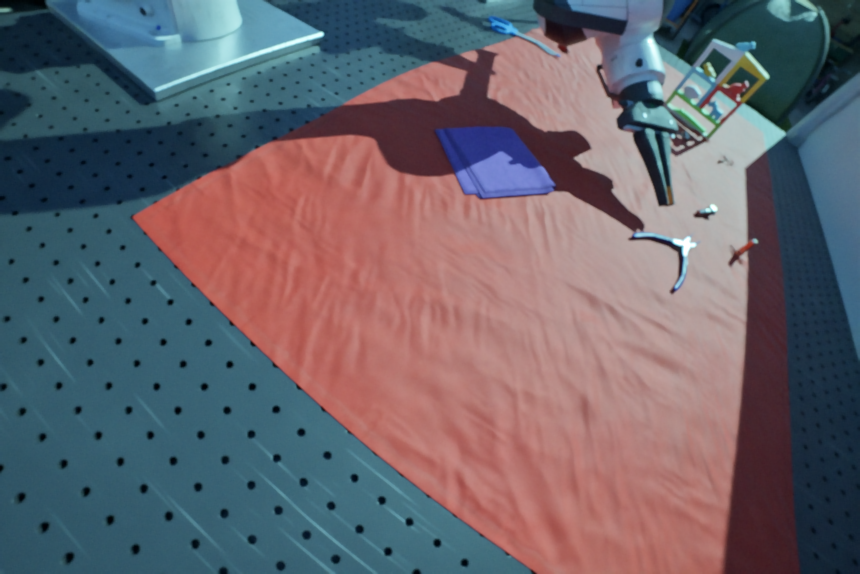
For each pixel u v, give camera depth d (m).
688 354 0.424
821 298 0.606
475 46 0.731
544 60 0.792
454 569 0.246
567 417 0.338
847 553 0.331
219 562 0.212
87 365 0.254
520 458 0.305
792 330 0.521
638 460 0.330
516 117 0.602
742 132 1.001
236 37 0.508
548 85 0.718
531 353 0.366
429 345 0.342
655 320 0.439
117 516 0.208
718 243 0.584
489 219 0.452
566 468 0.310
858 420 0.450
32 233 0.290
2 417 0.217
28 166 0.323
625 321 0.424
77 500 0.206
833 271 0.685
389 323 0.344
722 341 0.455
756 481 0.350
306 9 0.646
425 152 0.489
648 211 0.566
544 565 0.260
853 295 0.615
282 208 0.380
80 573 0.189
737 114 1.098
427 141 0.503
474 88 0.622
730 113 0.773
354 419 0.289
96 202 0.324
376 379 0.312
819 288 0.625
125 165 0.356
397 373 0.320
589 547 0.275
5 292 0.258
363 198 0.417
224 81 0.470
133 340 0.271
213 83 0.462
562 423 0.333
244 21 0.540
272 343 0.304
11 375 0.231
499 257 0.423
